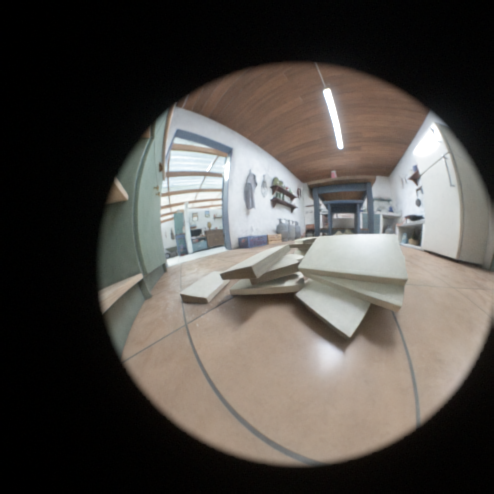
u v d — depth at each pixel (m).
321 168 2.319
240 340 0.098
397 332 0.080
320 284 0.166
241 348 0.086
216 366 0.054
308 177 2.923
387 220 2.467
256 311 0.158
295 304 0.179
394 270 0.092
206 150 0.689
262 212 1.886
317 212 1.022
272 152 1.533
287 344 0.099
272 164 1.776
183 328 0.083
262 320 0.138
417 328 0.069
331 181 0.788
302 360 0.078
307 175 2.782
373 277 0.106
